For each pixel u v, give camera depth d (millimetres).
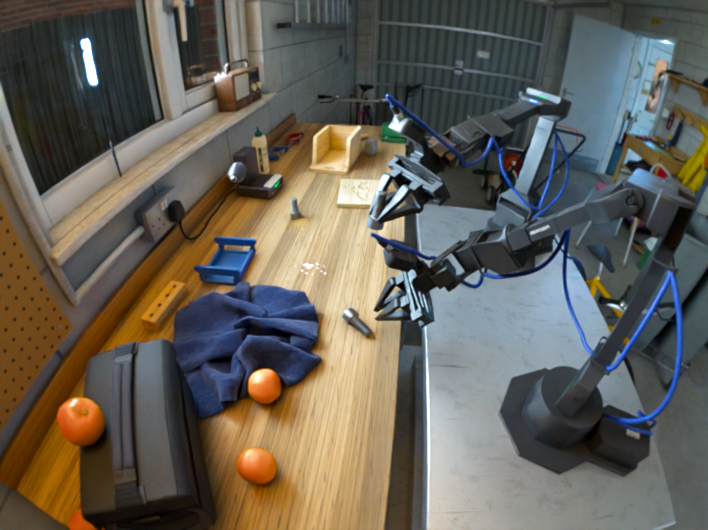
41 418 455
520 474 454
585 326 693
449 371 619
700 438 1136
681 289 1214
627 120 3587
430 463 483
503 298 771
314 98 2261
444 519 412
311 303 753
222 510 415
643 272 1568
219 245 875
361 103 4286
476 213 1080
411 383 1424
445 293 785
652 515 348
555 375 507
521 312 734
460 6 3316
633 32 2621
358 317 694
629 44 2714
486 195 3147
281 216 1040
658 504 359
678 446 1143
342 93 3347
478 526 399
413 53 3818
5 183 379
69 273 549
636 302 329
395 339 676
